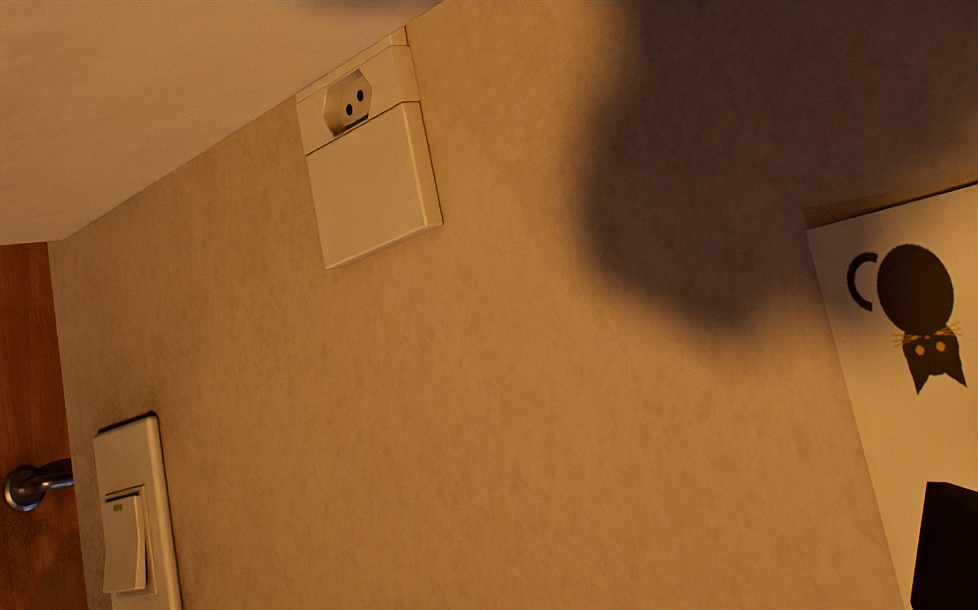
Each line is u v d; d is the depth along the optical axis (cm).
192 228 67.8
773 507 39.7
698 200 42.2
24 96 39.4
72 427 78.5
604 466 45.0
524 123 48.6
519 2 49.0
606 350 45.1
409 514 53.3
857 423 37.3
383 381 54.9
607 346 45.1
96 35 35.8
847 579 37.6
